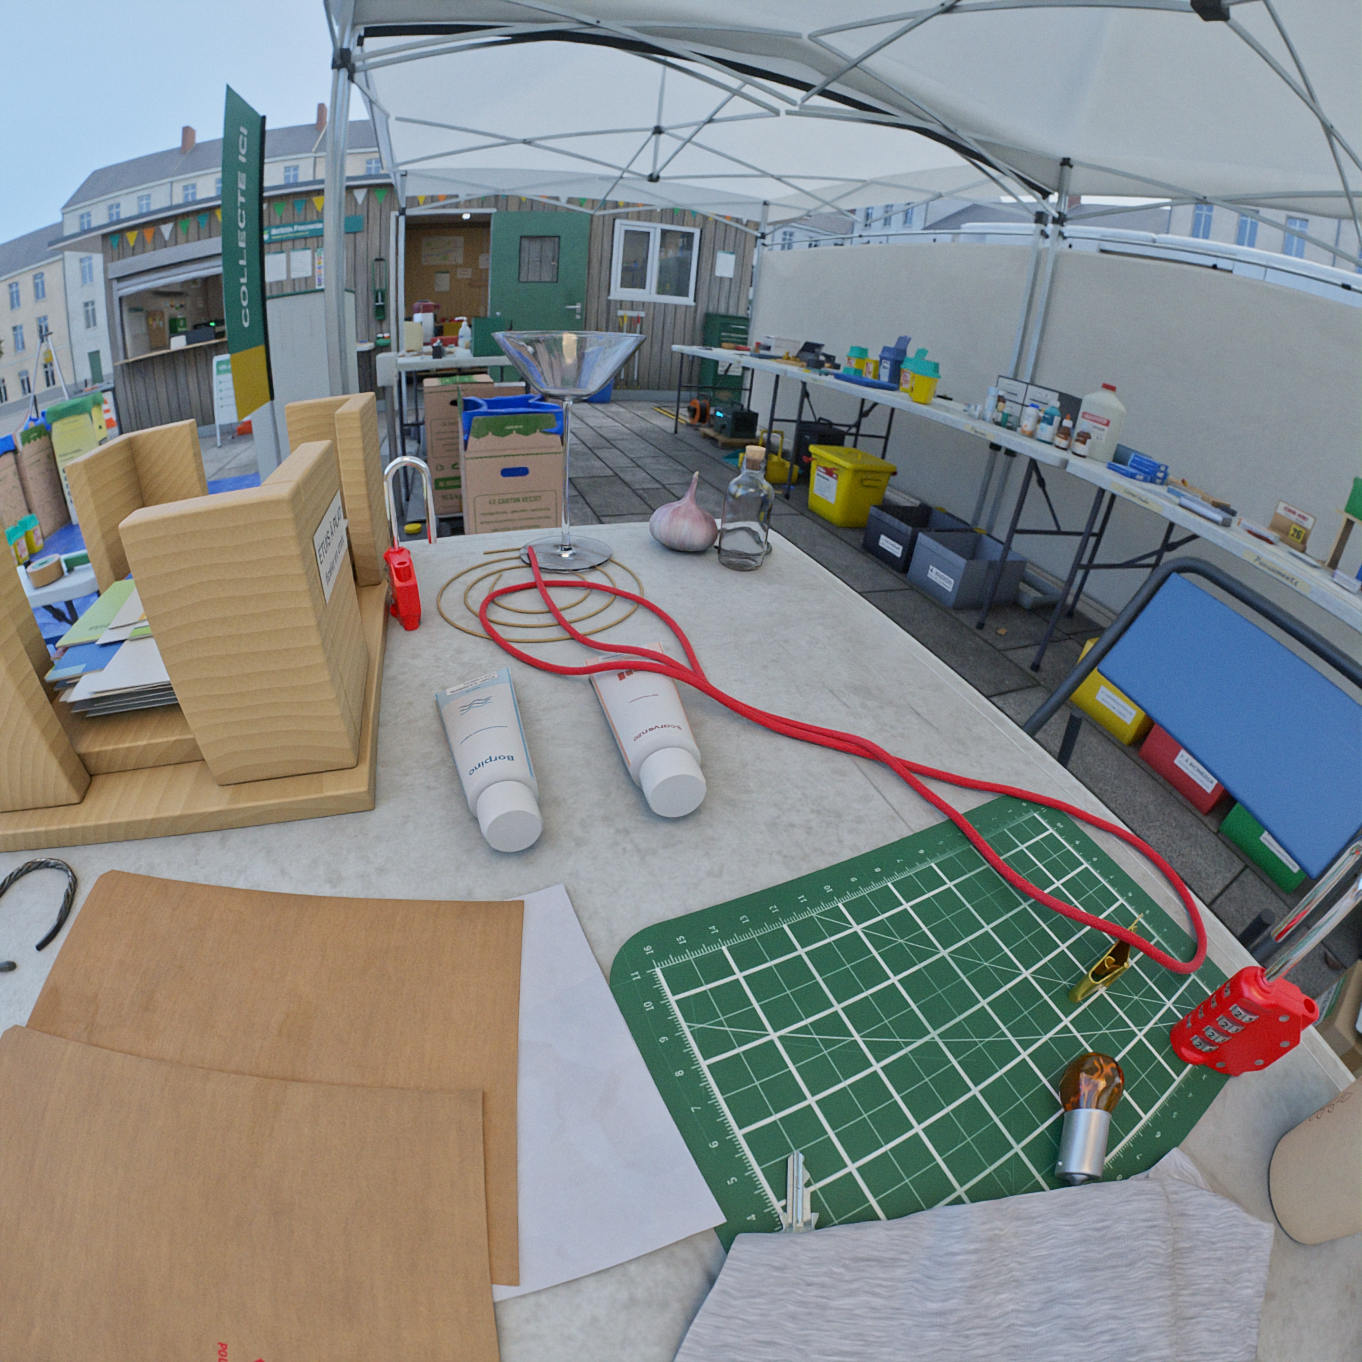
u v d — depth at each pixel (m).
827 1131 0.144
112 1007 0.133
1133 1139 0.129
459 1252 0.103
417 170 3.120
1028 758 0.309
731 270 5.730
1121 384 1.993
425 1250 0.102
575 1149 0.136
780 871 0.235
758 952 0.199
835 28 1.141
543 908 0.208
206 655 0.186
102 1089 0.106
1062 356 2.228
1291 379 1.289
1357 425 1.100
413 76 1.710
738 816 0.260
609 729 0.303
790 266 4.103
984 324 2.621
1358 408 1.077
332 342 1.433
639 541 0.524
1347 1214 0.061
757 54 1.325
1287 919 0.138
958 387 2.913
